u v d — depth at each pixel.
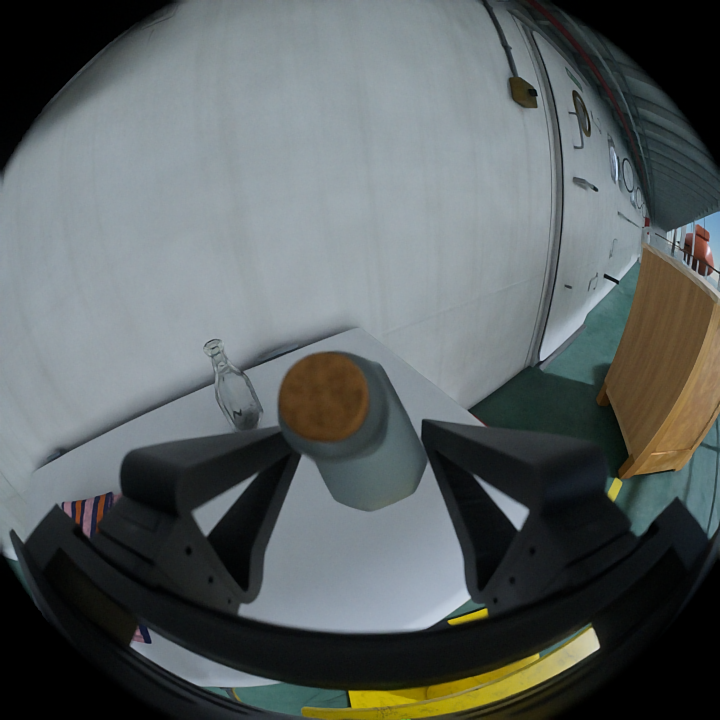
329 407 0.052
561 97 0.452
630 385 0.713
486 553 0.057
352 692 0.276
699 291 0.249
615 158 1.067
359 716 0.059
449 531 0.222
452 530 0.222
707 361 0.264
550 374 1.230
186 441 0.059
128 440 0.339
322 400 0.053
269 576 0.194
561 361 1.301
